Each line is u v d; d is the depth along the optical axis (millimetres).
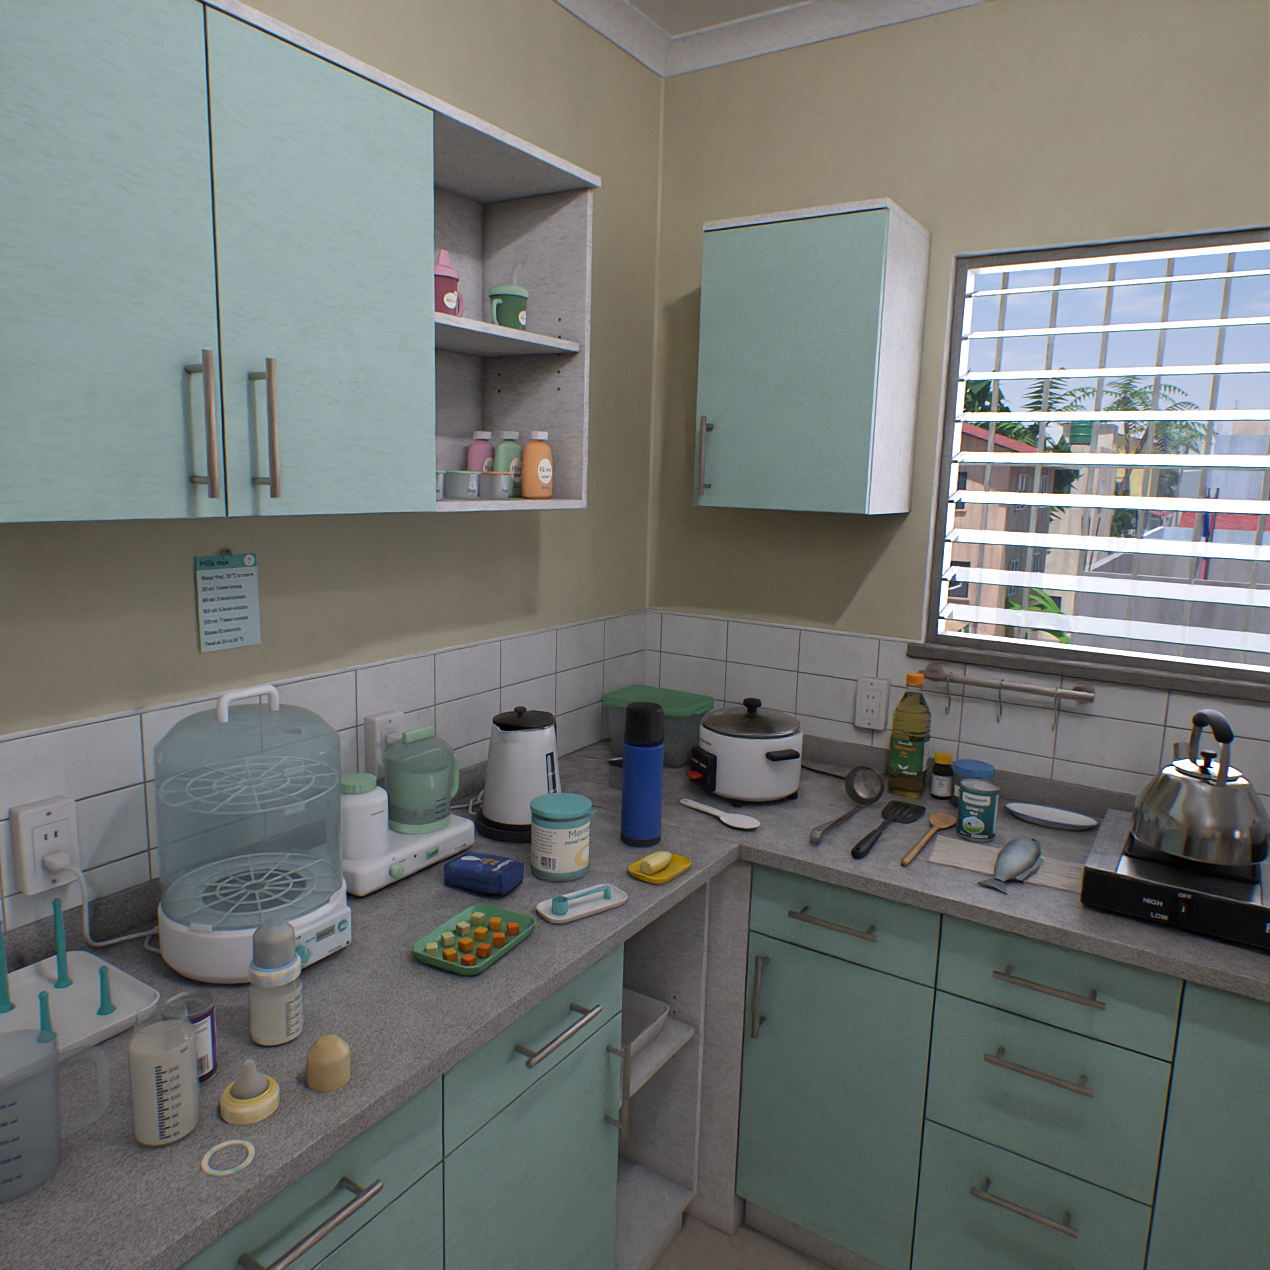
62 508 986
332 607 1646
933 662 2127
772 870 1785
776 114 2169
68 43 940
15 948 1248
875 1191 1750
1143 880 1476
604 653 2386
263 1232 968
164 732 1406
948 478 2090
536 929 1417
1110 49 1797
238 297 1127
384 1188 1113
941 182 1992
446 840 1637
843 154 2097
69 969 1264
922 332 2039
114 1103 1009
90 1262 809
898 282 1871
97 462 1010
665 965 1879
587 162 2104
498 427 1881
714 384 2010
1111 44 1795
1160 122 1768
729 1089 1904
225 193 1098
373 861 1509
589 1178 1517
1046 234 1896
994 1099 1604
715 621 2422
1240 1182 1413
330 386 1253
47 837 1247
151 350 1046
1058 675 1970
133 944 1340
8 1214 857
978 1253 1655
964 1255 1670
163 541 1373
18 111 910
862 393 1838
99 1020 1152
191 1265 899
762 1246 1924
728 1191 1937
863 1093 1739
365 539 1691
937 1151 1673
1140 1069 1470
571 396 1774
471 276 1830
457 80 1751
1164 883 1461
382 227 1296
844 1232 1798
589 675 2339
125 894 1368
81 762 1307
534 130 1945
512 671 2082
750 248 1927
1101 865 1523
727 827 1850
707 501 2055
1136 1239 1505
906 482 2064
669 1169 1939
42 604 1242
